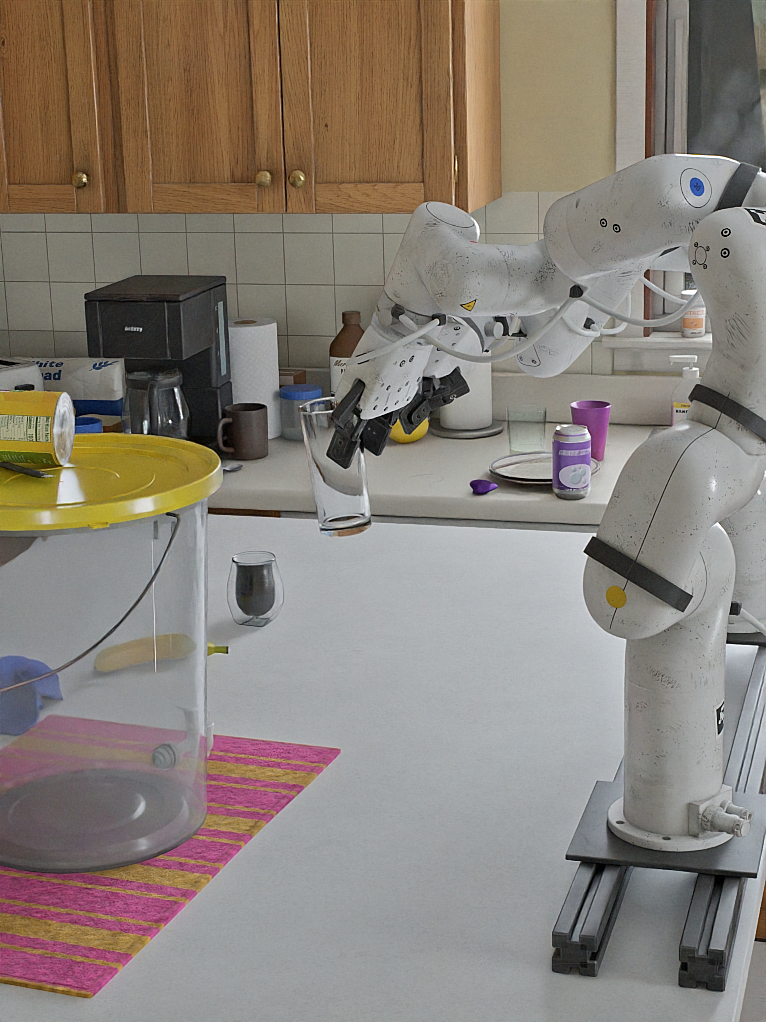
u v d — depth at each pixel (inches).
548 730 85.65
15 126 141.90
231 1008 62.55
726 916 64.49
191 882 71.34
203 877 71.72
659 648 68.15
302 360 154.22
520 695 90.09
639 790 69.67
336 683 92.43
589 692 90.21
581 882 67.30
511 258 74.61
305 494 129.86
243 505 131.25
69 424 76.13
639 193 66.12
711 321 63.85
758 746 79.04
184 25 136.28
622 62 140.63
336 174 136.20
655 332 147.86
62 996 63.63
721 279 62.36
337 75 134.24
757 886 70.03
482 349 87.92
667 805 69.16
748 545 91.90
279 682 92.80
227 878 71.95
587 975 63.84
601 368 147.69
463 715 87.77
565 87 142.67
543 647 96.71
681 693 67.93
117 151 140.74
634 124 141.68
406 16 131.81
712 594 67.43
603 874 67.86
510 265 74.40
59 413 74.65
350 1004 62.57
